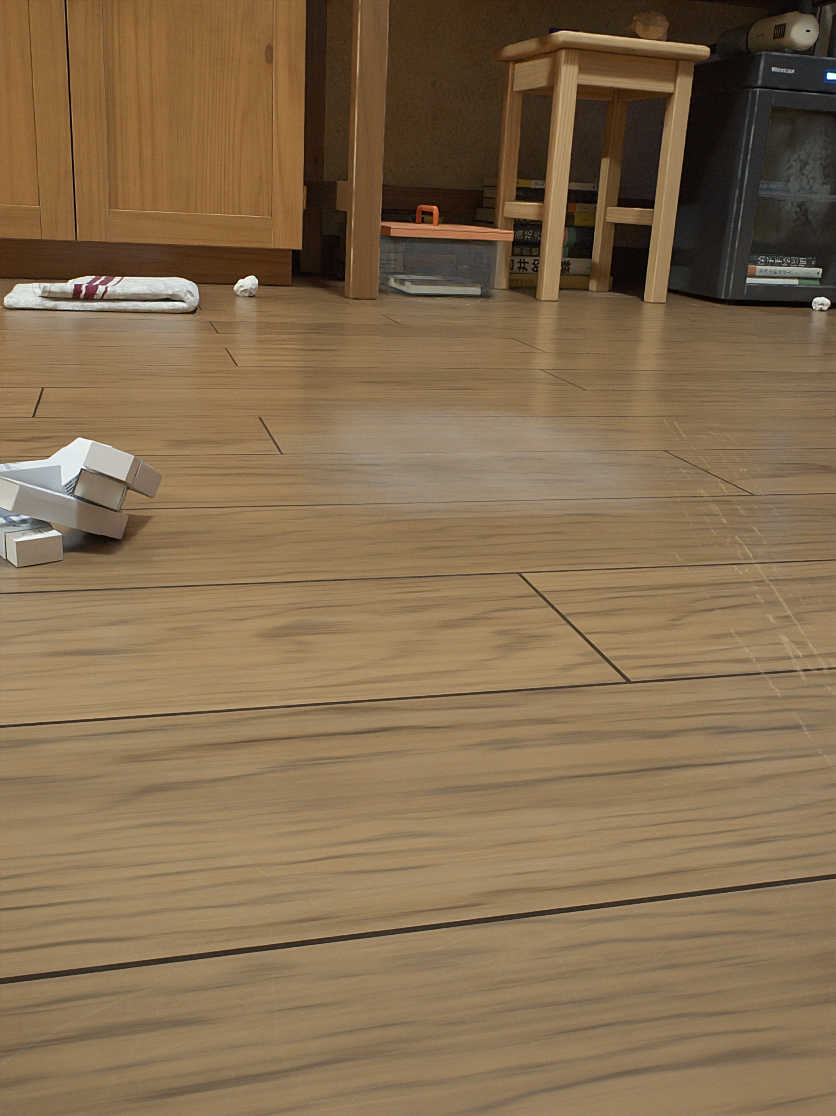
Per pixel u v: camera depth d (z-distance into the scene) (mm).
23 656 416
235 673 411
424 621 470
